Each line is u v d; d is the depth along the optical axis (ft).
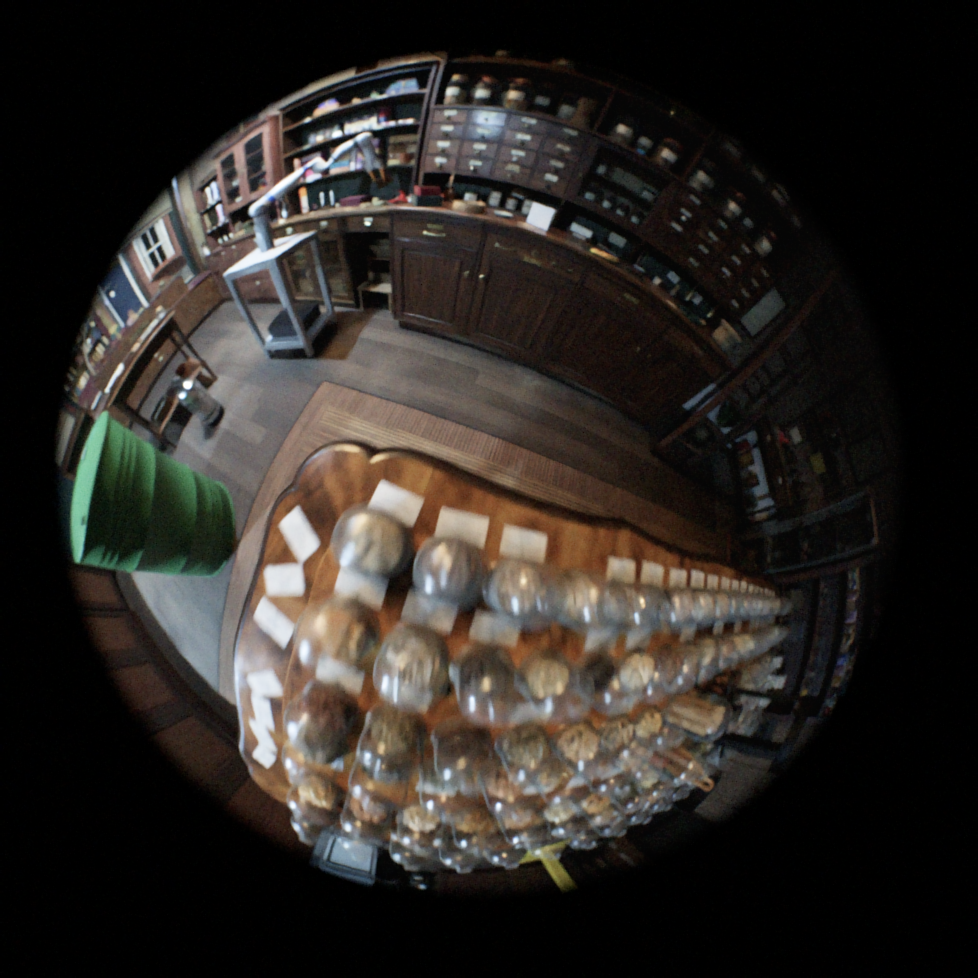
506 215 2.259
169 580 1.722
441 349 4.783
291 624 0.792
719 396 3.056
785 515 3.176
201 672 1.299
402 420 4.017
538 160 1.407
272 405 3.590
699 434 5.359
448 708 0.809
